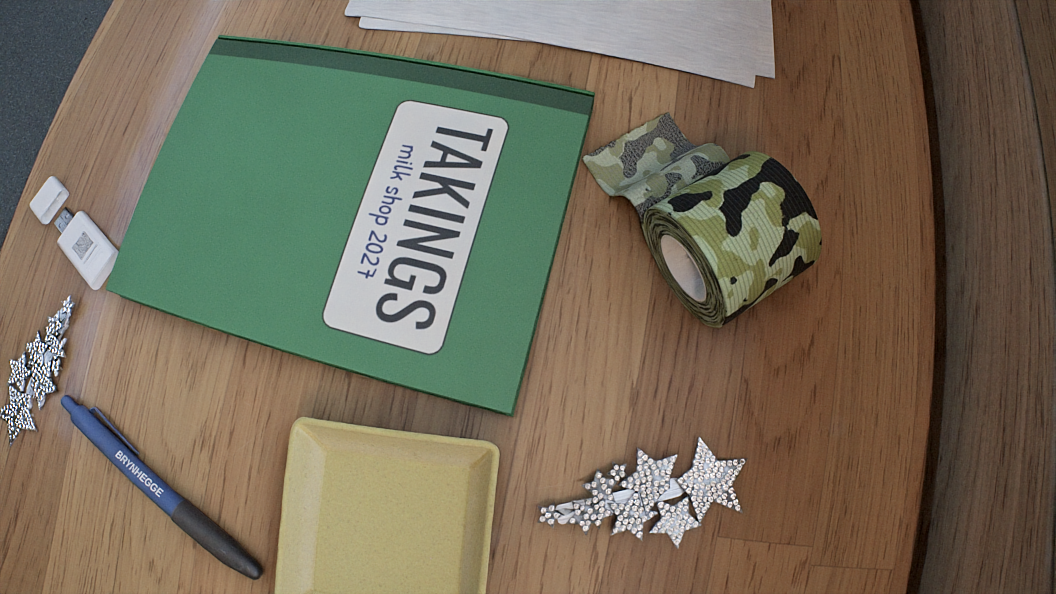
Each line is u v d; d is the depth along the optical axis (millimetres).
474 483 244
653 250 266
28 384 262
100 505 247
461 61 305
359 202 269
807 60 305
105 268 274
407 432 238
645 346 266
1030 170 223
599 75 302
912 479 247
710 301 237
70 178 295
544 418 259
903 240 277
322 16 316
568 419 258
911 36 311
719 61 301
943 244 297
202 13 322
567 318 270
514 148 275
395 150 276
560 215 266
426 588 235
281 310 257
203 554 242
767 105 297
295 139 279
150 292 260
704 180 239
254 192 272
